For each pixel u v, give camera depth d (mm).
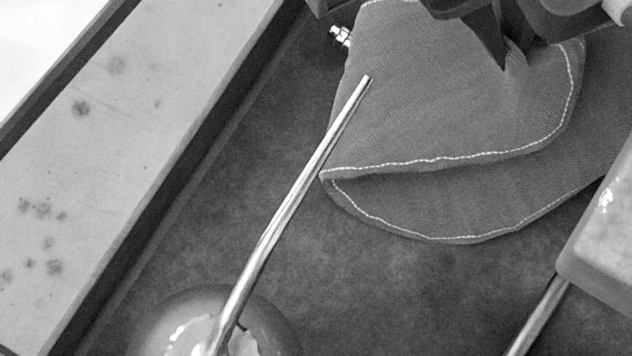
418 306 731
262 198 744
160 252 736
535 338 713
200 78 1597
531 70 673
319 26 769
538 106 673
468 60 706
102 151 1574
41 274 1538
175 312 645
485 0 616
